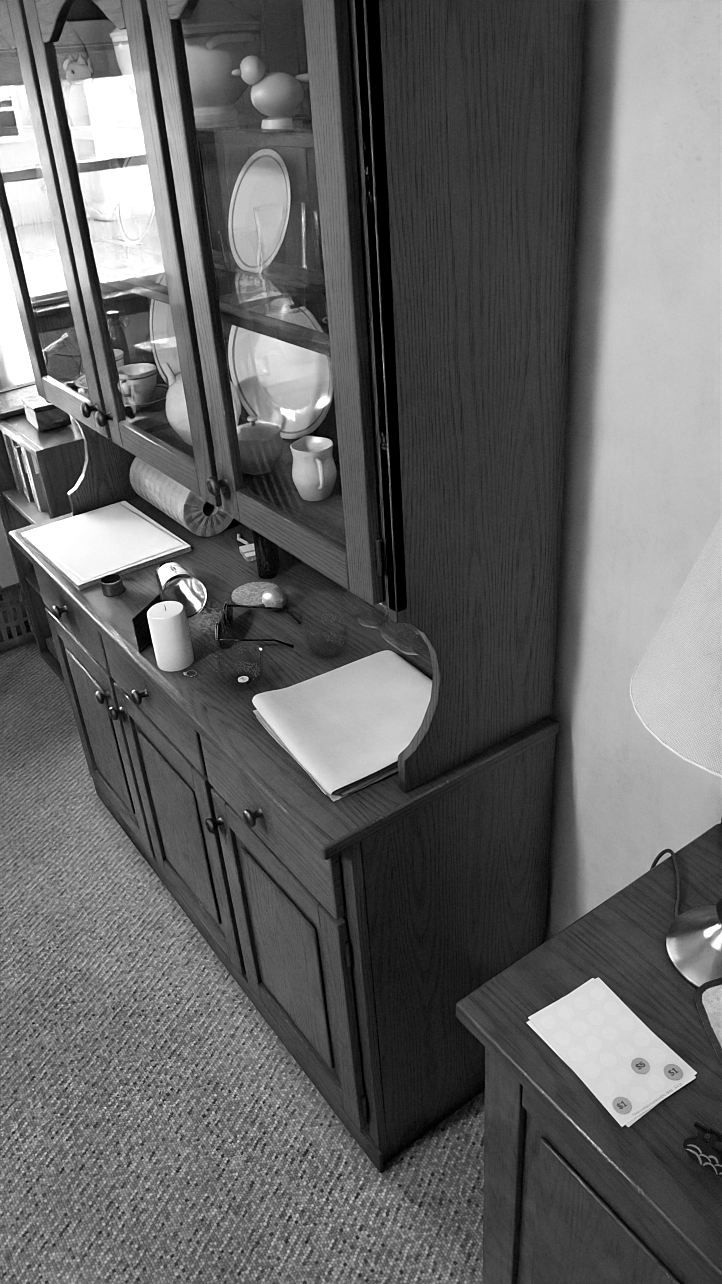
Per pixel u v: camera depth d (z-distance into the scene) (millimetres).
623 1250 1007
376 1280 1622
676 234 1070
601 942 1146
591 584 1388
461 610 1313
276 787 1432
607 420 1253
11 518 3089
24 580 3195
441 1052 1749
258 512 1433
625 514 1285
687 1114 955
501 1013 1071
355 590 1269
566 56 1049
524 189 1089
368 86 930
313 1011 1731
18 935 2340
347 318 1064
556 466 1309
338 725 1523
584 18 1043
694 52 976
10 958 2280
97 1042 2065
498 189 1068
